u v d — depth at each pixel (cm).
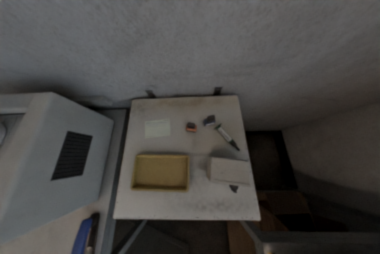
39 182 24.1
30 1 16.8
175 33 21.5
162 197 31.1
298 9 18.2
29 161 22.7
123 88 38.3
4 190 20.1
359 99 48.9
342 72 32.5
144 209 30.4
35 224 23.3
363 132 56.3
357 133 58.3
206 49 24.8
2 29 20.3
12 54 25.2
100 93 41.0
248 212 28.9
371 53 26.5
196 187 31.4
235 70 31.0
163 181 32.1
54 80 33.8
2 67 28.7
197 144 35.3
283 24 20.3
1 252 36.4
